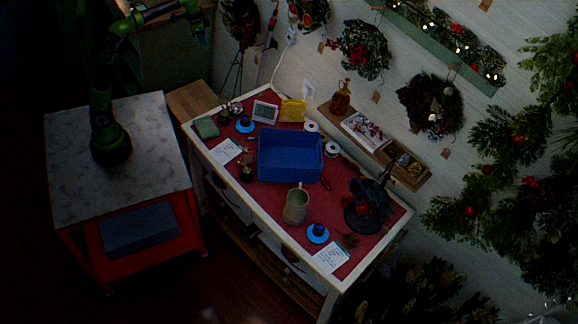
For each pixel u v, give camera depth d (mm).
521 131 1124
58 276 895
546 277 1333
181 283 1307
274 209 1249
